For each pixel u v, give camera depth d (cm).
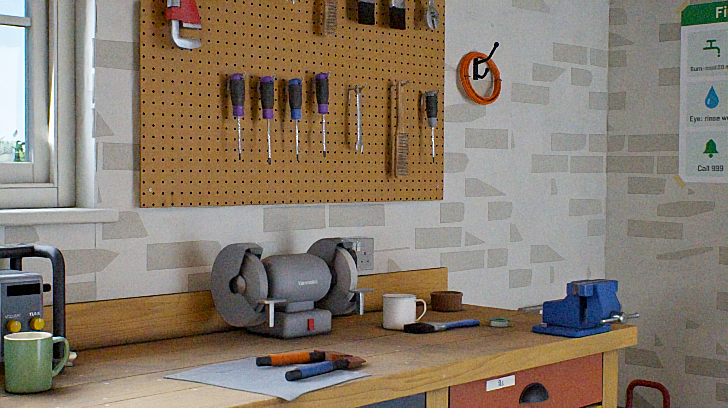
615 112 360.9
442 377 202.8
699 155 338.4
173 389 178.4
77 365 199.3
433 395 207.0
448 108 302.0
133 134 226.5
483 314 273.4
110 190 222.8
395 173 277.9
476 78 310.2
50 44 222.1
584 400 246.4
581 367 245.0
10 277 186.5
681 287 344.1
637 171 355.1
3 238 205.9
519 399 227.6
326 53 263.6
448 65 301.4
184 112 233.1
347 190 270.3
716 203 334.6
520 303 329.9
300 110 251.1
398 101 277.2
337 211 271.1
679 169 343.6
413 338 234.0
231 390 177.8
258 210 252.2
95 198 220.3
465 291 309.9
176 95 231.4
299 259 237.6
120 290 225.3
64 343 180.3
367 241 273.6
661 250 349.1
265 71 249.5
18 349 173.2
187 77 233.4
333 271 248.0
